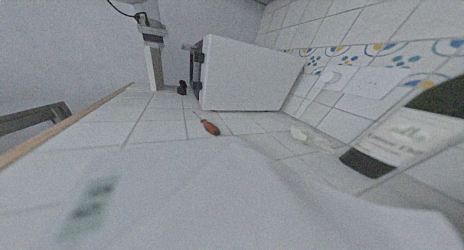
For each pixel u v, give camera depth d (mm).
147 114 322
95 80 580
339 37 336
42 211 114
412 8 232
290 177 186
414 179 236
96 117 273
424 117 164
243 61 316
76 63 524
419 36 226
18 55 460
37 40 453
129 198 121
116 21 486
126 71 597
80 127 233
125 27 504
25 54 464
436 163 216
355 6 304
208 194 136
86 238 92
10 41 435
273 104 456
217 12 569
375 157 207
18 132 610
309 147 291
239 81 349
